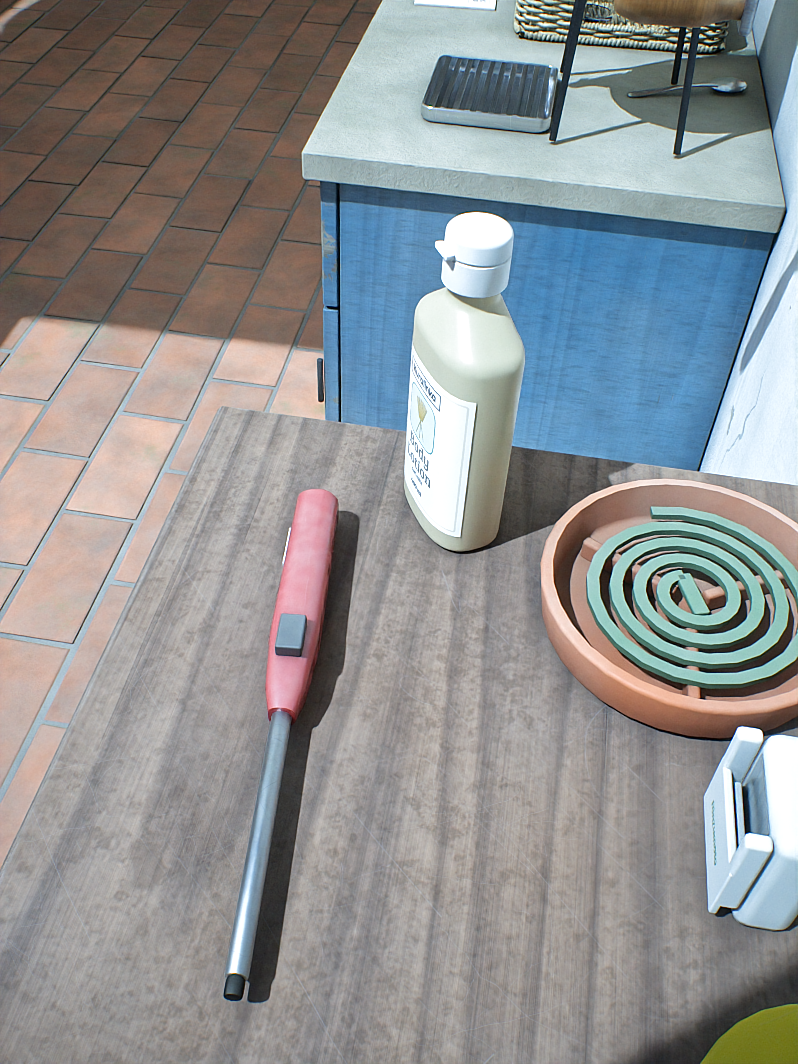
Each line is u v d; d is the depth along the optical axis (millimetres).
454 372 460
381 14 1235
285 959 389
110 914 399
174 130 2856
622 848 426
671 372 1093
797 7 1027
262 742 455
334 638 498
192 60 3198
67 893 404
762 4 1221
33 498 1819
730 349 1061
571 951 395
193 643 492
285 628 460
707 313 1036
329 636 498
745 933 402
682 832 432
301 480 575
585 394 1132
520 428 1181
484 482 504
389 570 530
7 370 2073
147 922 397
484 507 517
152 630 497
